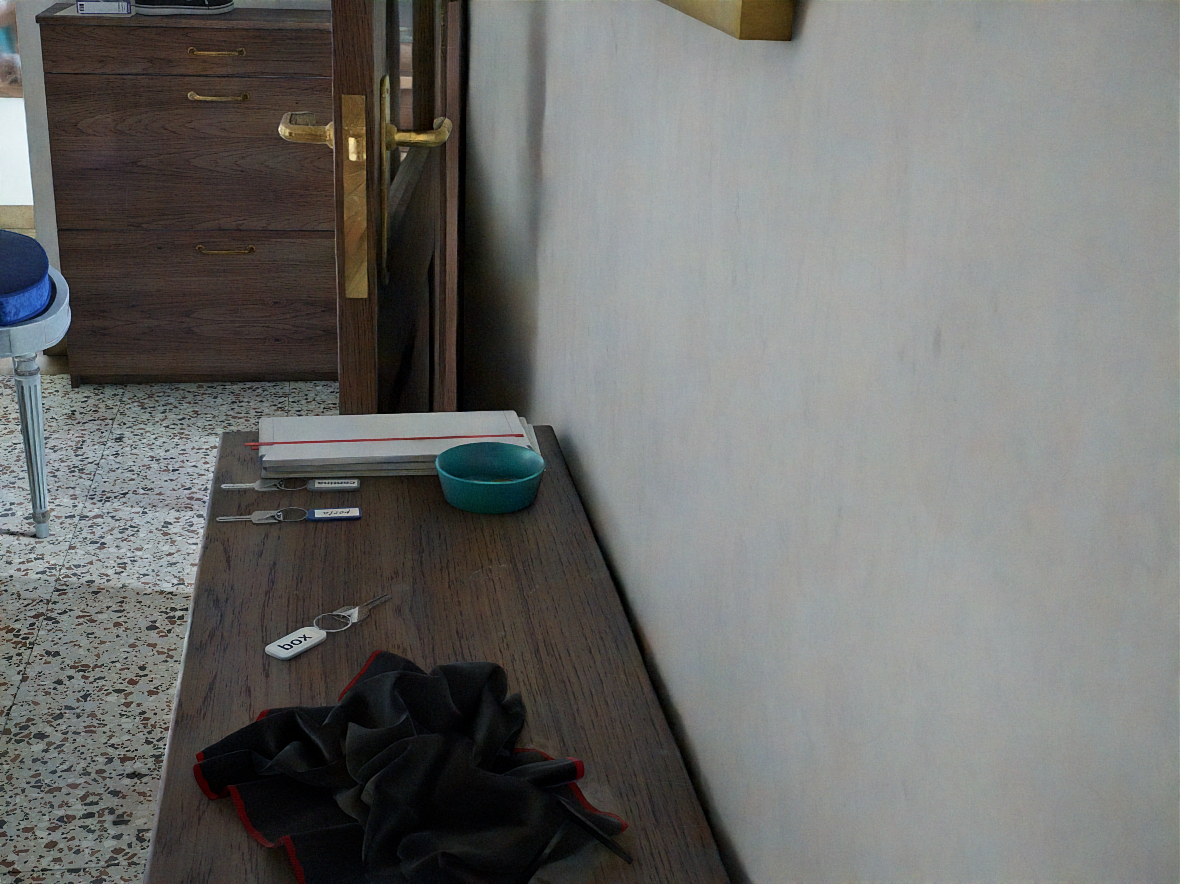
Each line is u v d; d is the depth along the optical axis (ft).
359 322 5.022
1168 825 1.275
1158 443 1.278
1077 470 1.419
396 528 3.868
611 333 3.776
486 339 6.852
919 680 1.817
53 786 7.231
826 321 2.131
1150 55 1.278
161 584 9.220
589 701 3.119
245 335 12.392
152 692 8.058
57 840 6.846
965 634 1.681
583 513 4.005
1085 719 1.414
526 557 3.741
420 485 4.134
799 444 2.267
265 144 11.873
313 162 11.983
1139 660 1.316
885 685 1.930
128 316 12.179
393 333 5.612
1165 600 1.273
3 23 16.371
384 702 2.805
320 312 12.427
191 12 11.650
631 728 3.030
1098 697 1.389
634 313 3.483
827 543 2.147
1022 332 1.526
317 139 4.977
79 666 8.277
